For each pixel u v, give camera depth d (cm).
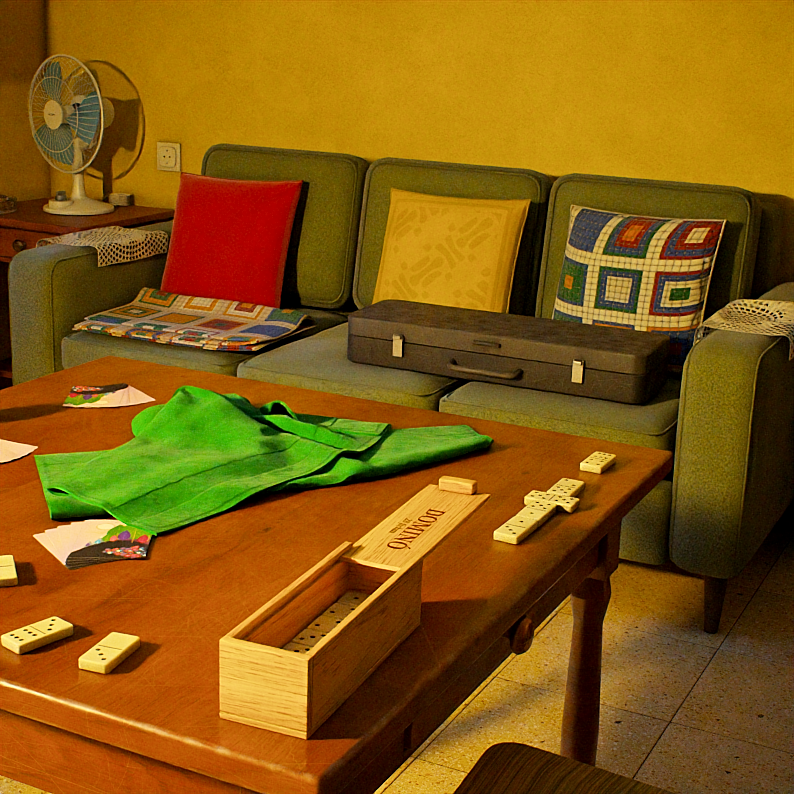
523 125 353.0
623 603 290.3
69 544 117.5
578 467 142.2
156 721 89.5
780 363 267.1
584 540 124.0
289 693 87.4
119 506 123.8
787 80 321.0
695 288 300.1
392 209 335.1
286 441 142.0
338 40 371.5
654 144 338.6
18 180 414.7
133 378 170.3
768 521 282.1
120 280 349.6
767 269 316.7
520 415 277.7
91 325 325.8
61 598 107.3
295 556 116.9
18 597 107.3
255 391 166.3
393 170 344.8
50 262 329.1
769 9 319.3
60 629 100.3
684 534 268.1
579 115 345.6
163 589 109.5
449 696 112.2
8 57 403.3
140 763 96.8
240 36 385.1
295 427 145.8
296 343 319.2
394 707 92.3
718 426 260.0
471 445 144.7
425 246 326.3
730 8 323.2
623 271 304.9
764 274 316.7
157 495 126.4
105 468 131.0
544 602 130.5
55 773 101.0
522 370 284.6
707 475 263.2
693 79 330.8
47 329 331.8
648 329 301.4
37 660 97.2
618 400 277.1
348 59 371.5
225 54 388.6
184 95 398.0
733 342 261.7
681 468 266.1
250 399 162.9
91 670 95.7
